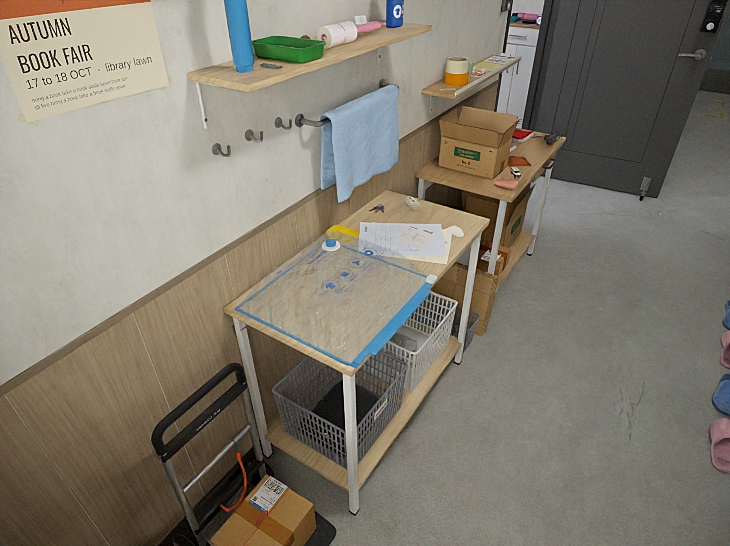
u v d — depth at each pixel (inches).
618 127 134.27
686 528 64.14
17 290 35.93
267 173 54.75
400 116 75.80
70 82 34.25
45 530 44.90
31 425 40.33
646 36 120.17
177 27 39.78
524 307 101.40
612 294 104.62
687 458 72.59
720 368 87.10
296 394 76.94
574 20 125.56
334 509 66.98
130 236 42.61
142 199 42.41
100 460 47.83
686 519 65.12
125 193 40.84
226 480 67.98
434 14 74.22
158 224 44.68
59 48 32.92
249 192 53.34
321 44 44.44
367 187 74.32
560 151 145.14
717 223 128.62
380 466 72.25
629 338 93.64
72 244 38.39
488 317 92.89
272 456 73.72
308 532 62.60
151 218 43.83
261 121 51.32
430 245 65.66
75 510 47.17
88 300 41.19
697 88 120.93
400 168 81.41
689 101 123.20
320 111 58.98
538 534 63.91
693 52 117.41
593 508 66.64
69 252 38.40
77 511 47.42
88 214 38.70
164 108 41.27
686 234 124.21
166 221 45.33
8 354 36.89
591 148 140.56
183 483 60.17
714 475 70.26
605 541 63.02
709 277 109.27
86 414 44.67
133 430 50.27
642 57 122.93
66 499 45.82
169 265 47.33
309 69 43.92
